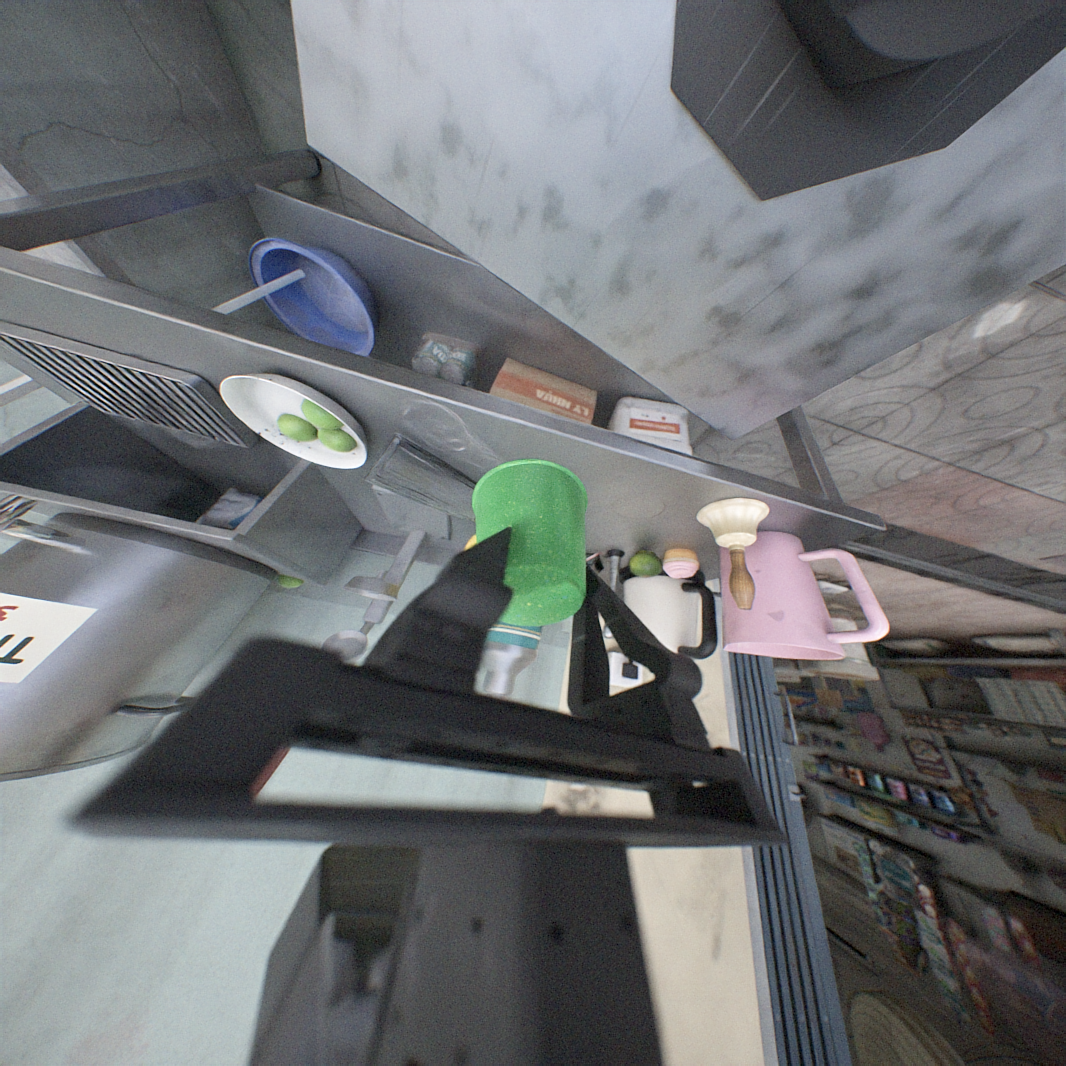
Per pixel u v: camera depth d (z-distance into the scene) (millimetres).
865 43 109
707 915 553
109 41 403
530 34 155
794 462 489
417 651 59
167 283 540
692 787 96
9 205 321
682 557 514
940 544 1441
